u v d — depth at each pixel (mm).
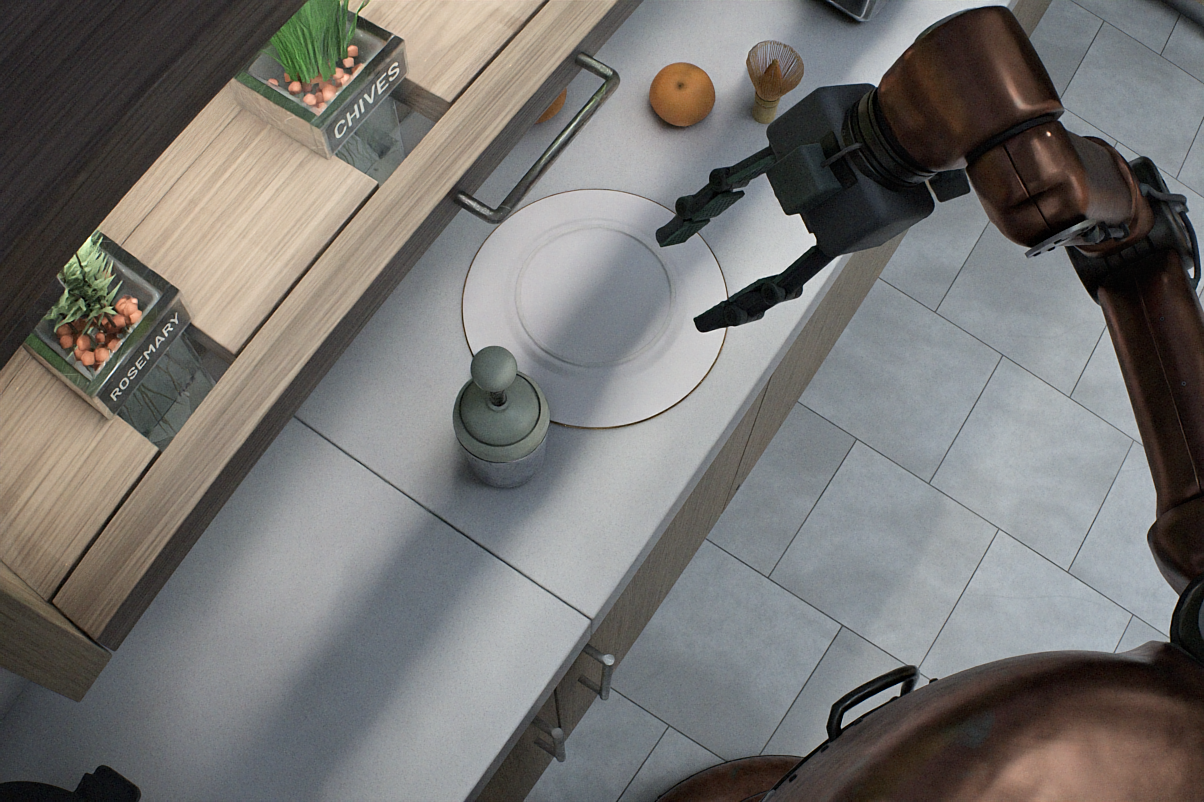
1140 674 703
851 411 2275
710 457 1295
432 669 1167
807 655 2109
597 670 1699
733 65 1431
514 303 1283
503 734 1147
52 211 470
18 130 479
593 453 1252
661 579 1763
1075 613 2151
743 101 1413
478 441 1120
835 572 2165
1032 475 2244
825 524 2196
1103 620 2148
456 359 1282
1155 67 2614
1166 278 917
